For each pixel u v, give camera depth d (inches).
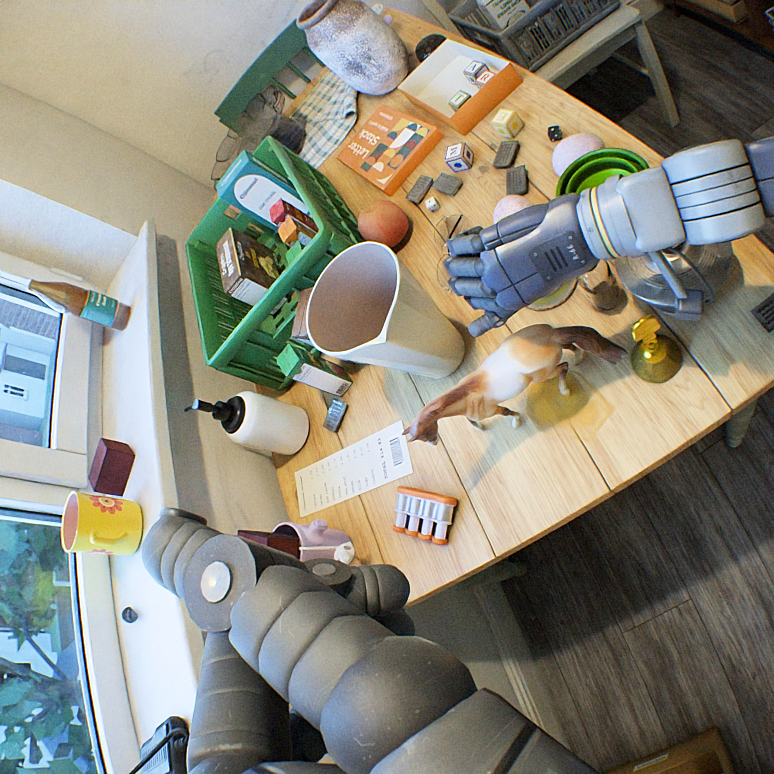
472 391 18.06
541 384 21.39
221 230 36.91
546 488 20.33
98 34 34.70
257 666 2.61
